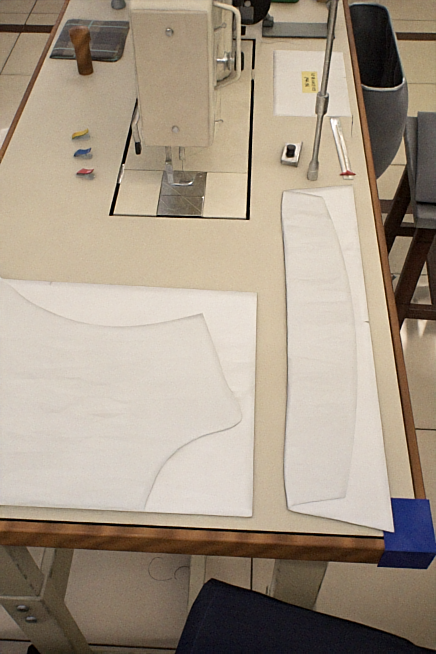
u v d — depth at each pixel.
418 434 1.530
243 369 0.721
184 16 0.699
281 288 0.800
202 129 0.803
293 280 0.802
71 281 0.810
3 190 0.922
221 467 0.646
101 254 0.840
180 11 0.696
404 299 1.552
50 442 0.662
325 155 0.968
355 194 0.911
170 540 0.607
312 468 0.642
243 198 0.908
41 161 0.963
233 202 0.902
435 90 2.454
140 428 0.672
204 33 0.712
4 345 0.741
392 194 2.076
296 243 0.844
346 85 1.083
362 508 0.619
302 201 0.895
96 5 1.274
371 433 0.670
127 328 0.755
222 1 0.918
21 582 0.811
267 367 0.726
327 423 0.674
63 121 1.027
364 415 0.683
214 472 0.643
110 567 1.339
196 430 0.670
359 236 0.858
